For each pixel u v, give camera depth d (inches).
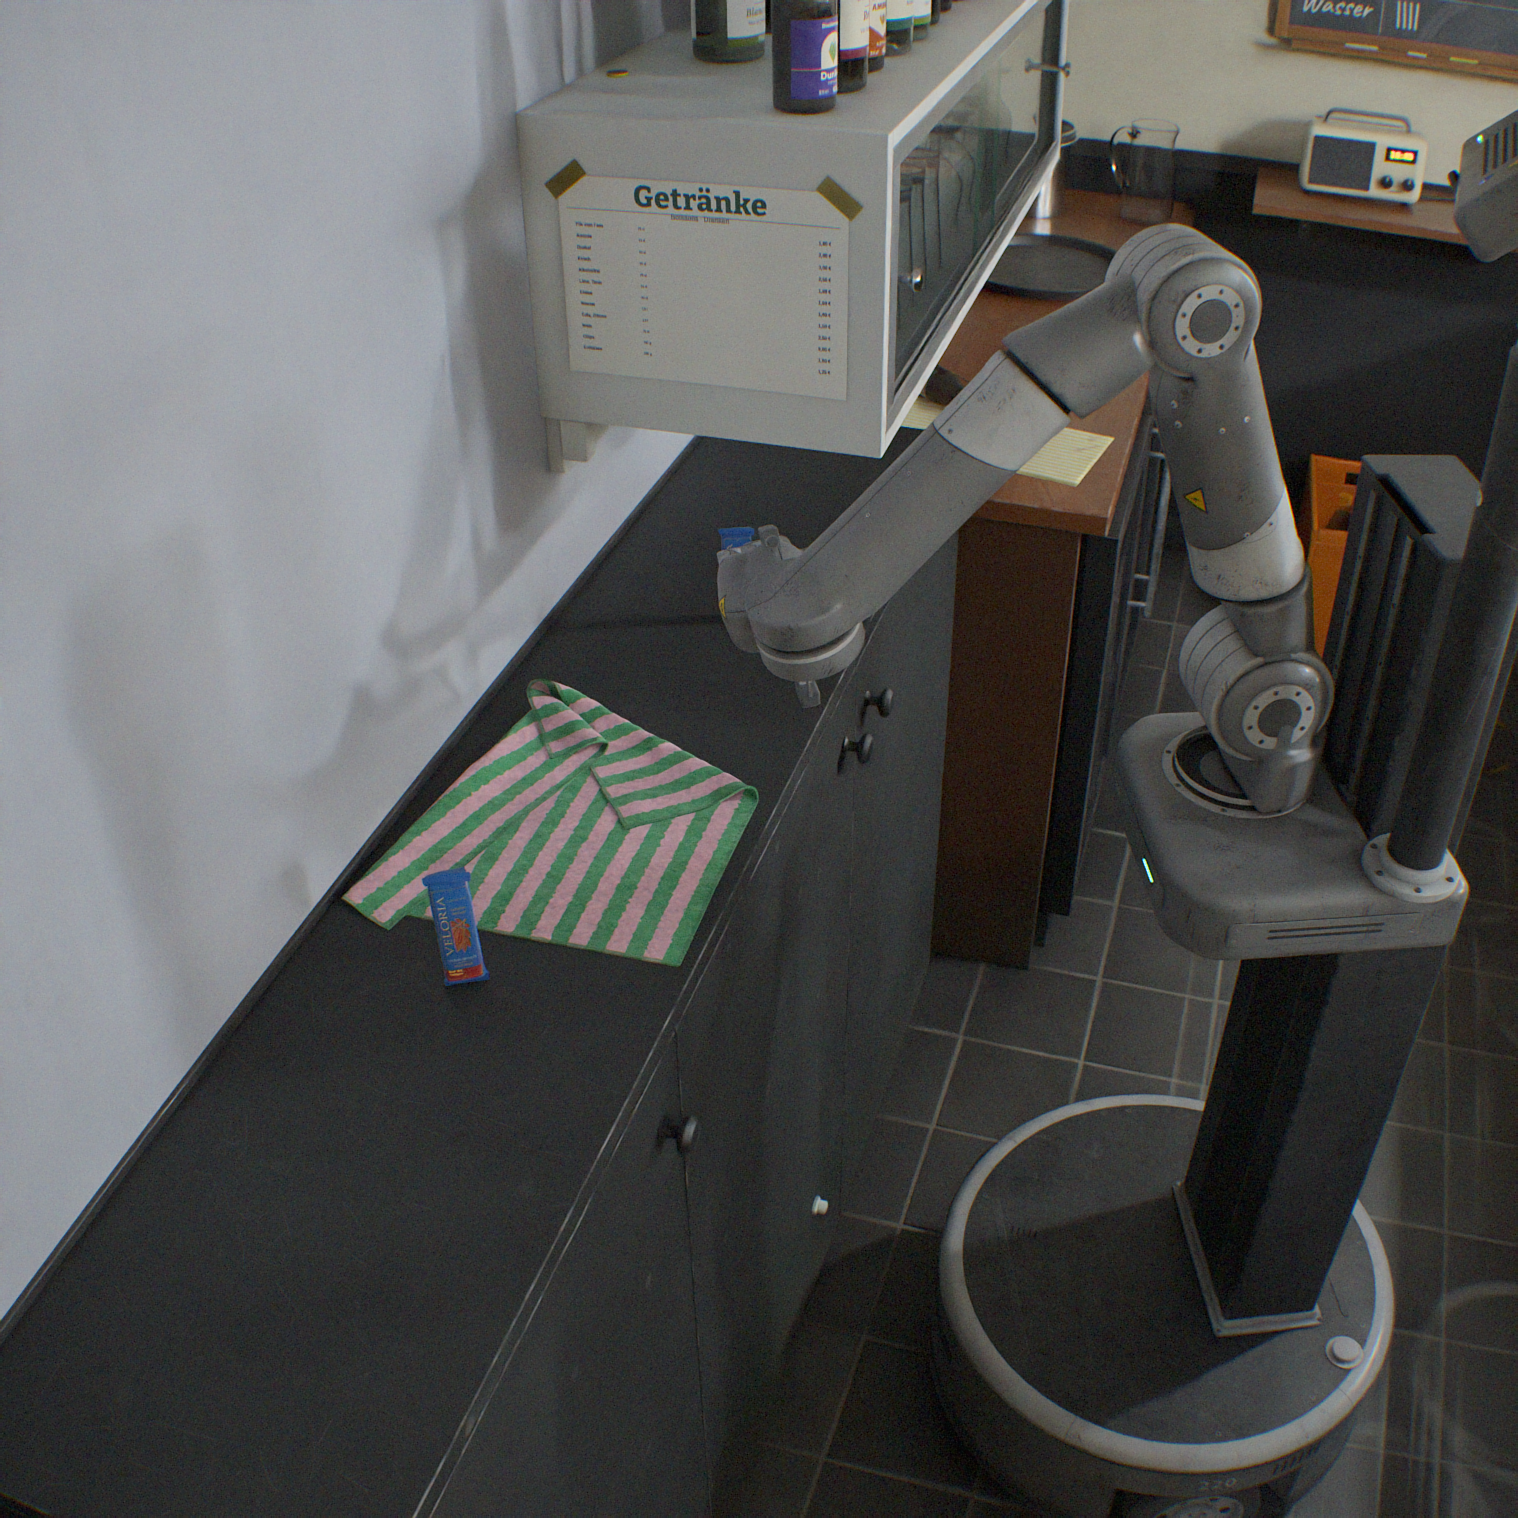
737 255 59.66
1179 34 128.22
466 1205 45.92
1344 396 142.42
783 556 55.65
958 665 97.59
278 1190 46.30
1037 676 96.24
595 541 75.32
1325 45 122.15
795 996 70.07
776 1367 82.73
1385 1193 93.62
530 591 69.21
